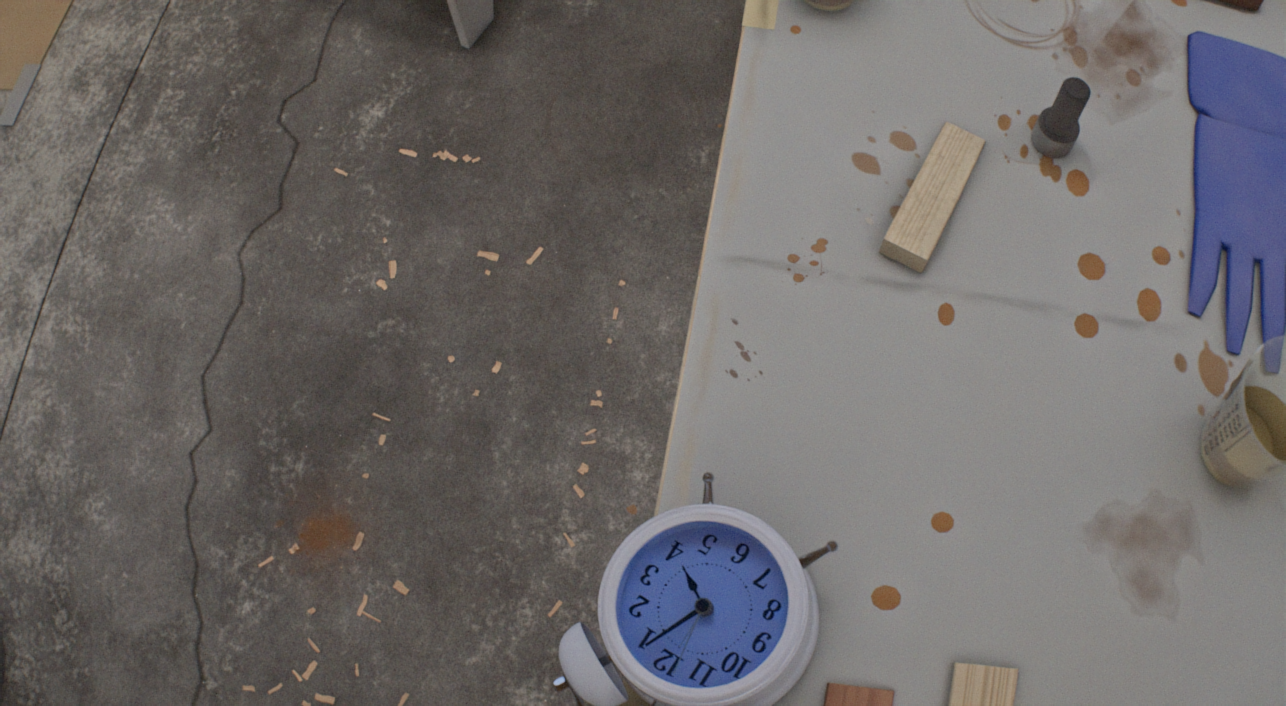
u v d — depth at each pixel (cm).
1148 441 62.3
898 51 72.9
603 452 146.6
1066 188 68.6
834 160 69.9
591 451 146.7
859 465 62.7
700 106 165.3
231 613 140.2
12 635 139.2
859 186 69.2
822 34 73.6
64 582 142.1
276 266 158.8
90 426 150.9
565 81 168.1
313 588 141.2
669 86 166.9
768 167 69.9
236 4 178.5
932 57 72.7
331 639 138.6
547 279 156.0
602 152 163.1
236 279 158.4
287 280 157.9
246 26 176.4
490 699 135.3
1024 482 61.9
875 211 68.5
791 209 68.8
